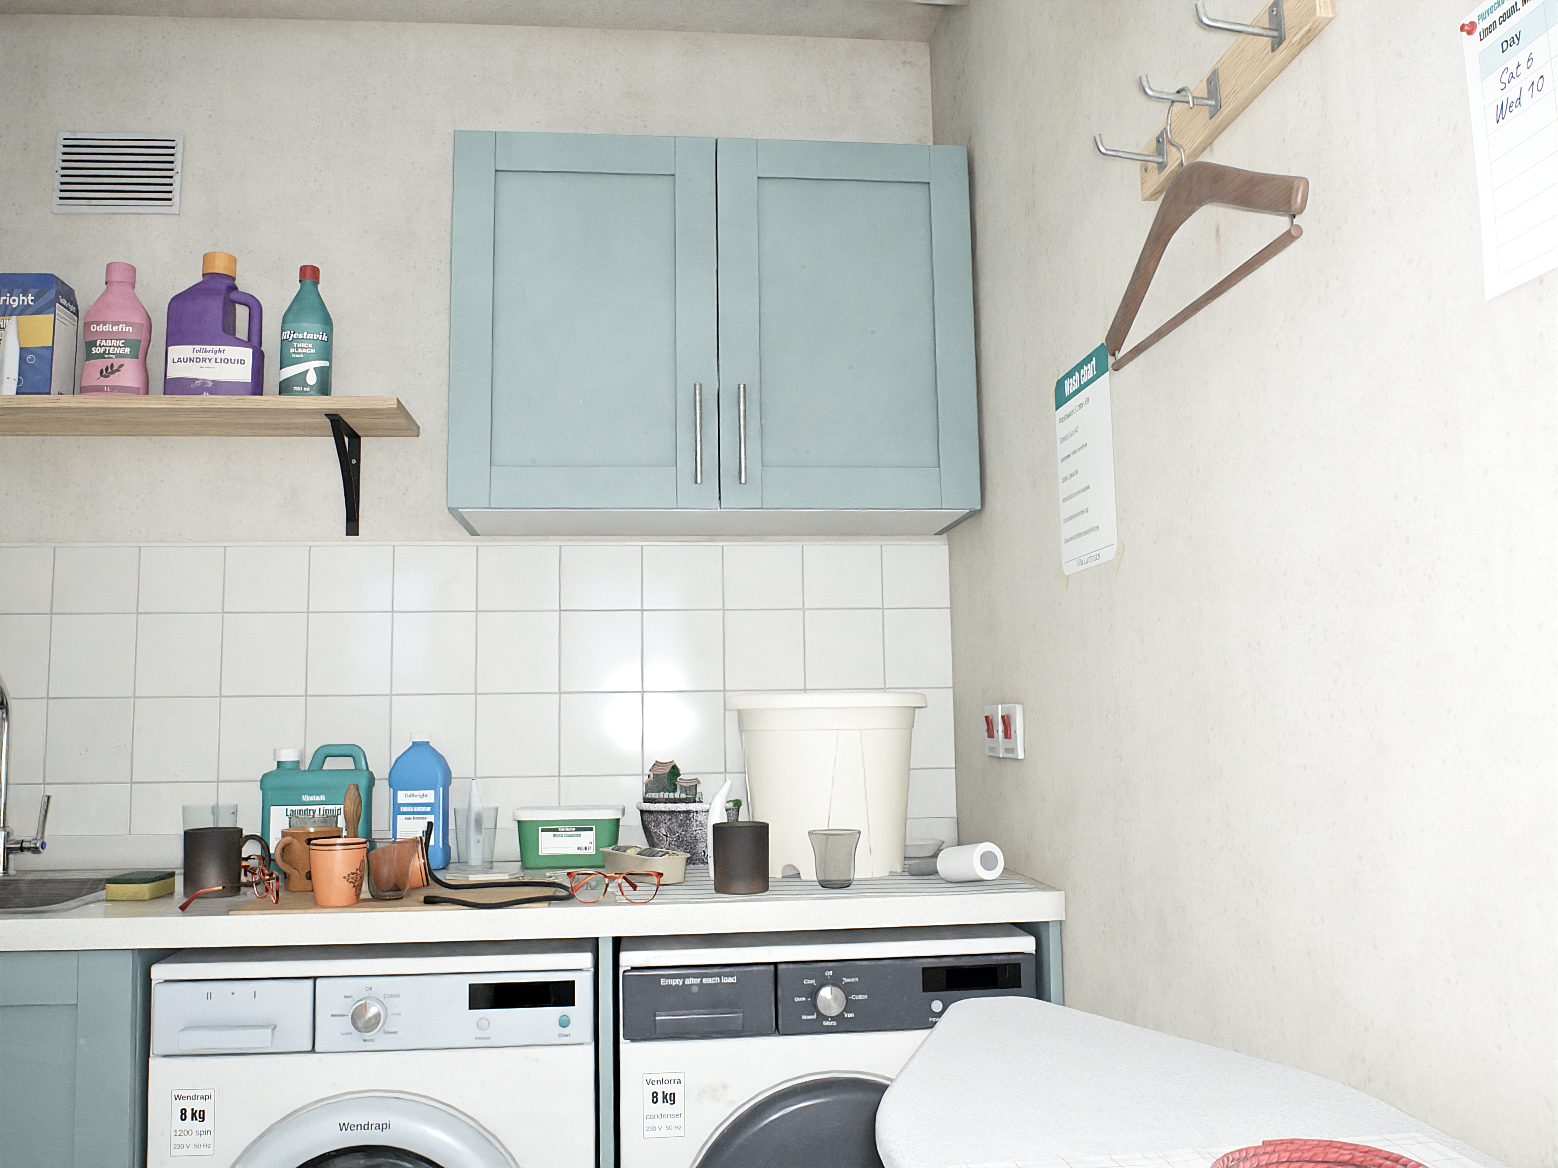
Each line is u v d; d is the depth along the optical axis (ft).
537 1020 5.599
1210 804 4.269
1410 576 3.133
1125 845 5.034
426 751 7.122
